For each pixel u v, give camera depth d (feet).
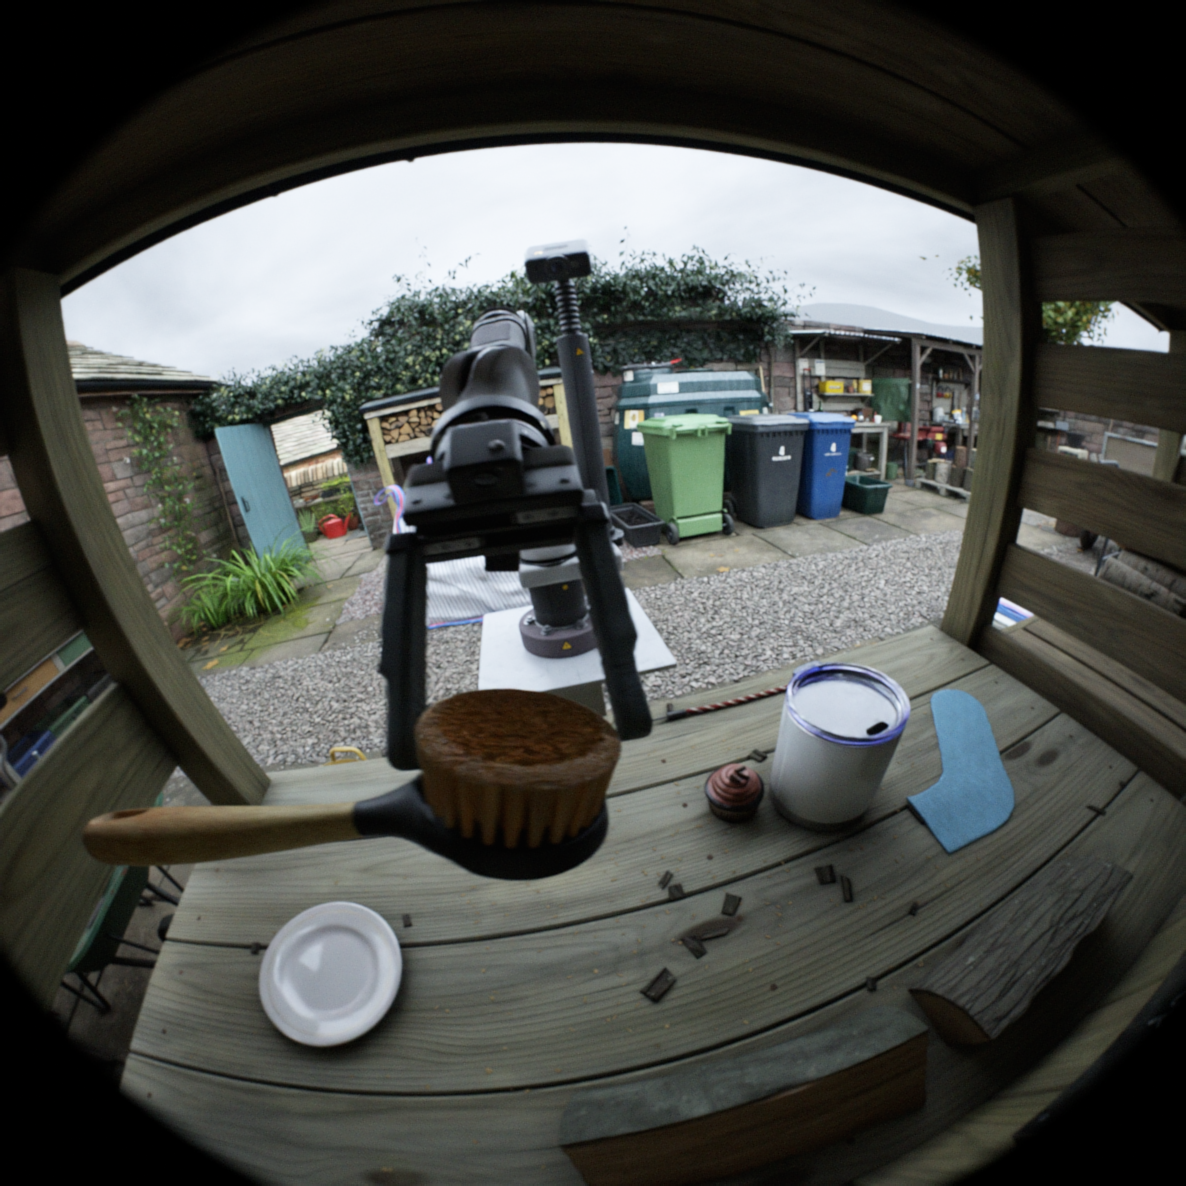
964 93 0.553
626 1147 0.431
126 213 0.582
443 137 0.823
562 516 0.656
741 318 14.339
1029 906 0.725
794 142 0.955
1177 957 0.311
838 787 1.163
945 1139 0.320
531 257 1.685
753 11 0.437
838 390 16.031
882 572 9.129
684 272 12.507
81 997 1.503
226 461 10.720
